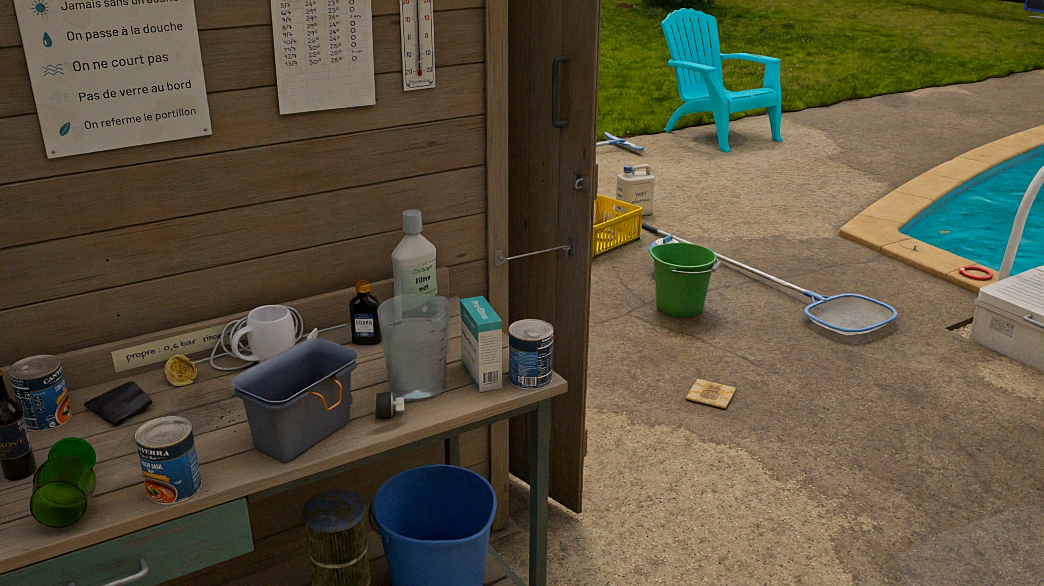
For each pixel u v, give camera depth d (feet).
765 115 23.678
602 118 22.908
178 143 5.785
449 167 6.903
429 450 7.792
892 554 8.321
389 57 6.336
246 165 6.067
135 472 5.040
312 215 6.453
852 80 27.502
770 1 45.516
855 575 8.070
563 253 7.812
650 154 20.279
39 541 4.504
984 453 9.791
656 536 8.558
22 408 5.347
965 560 8.240
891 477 9.401
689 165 19.528
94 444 5.283
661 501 9.041
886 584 7.964
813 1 45.251
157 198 5.832
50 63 5.216
